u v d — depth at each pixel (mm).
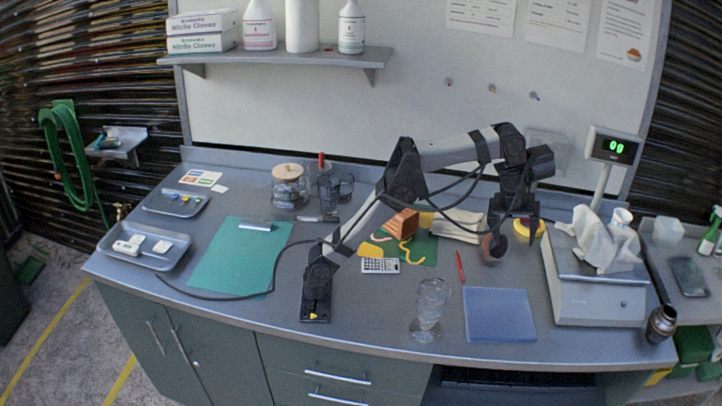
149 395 1583
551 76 1136
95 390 1533
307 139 1448
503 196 874
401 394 1025
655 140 1247
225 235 1206
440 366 1281
